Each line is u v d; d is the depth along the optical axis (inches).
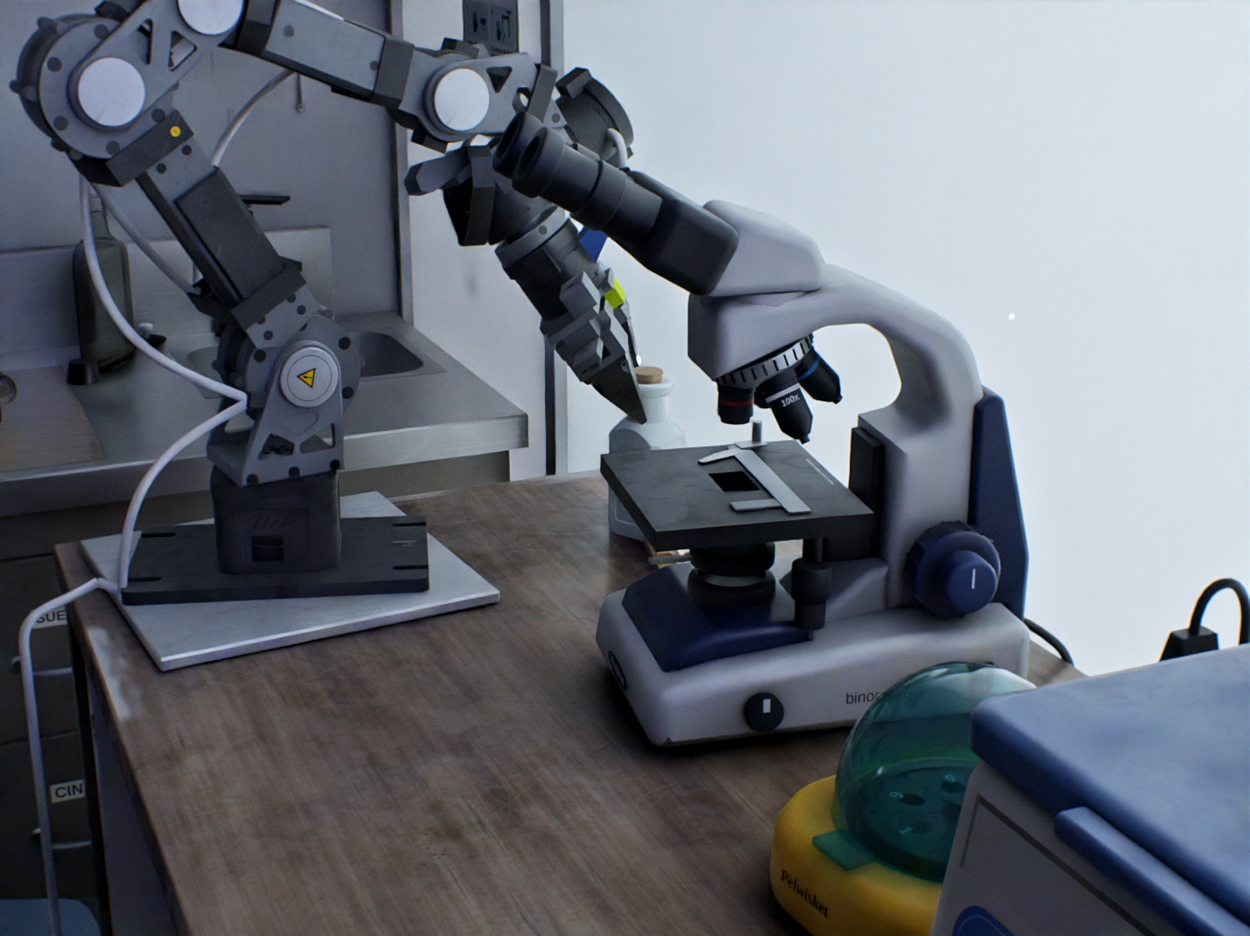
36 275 90.49
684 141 64.32
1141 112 41.41
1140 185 41.76
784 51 56.69
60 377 86.42
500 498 56.53
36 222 90.64
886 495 41.31
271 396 46.92
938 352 40.06
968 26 47.31
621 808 37.89
